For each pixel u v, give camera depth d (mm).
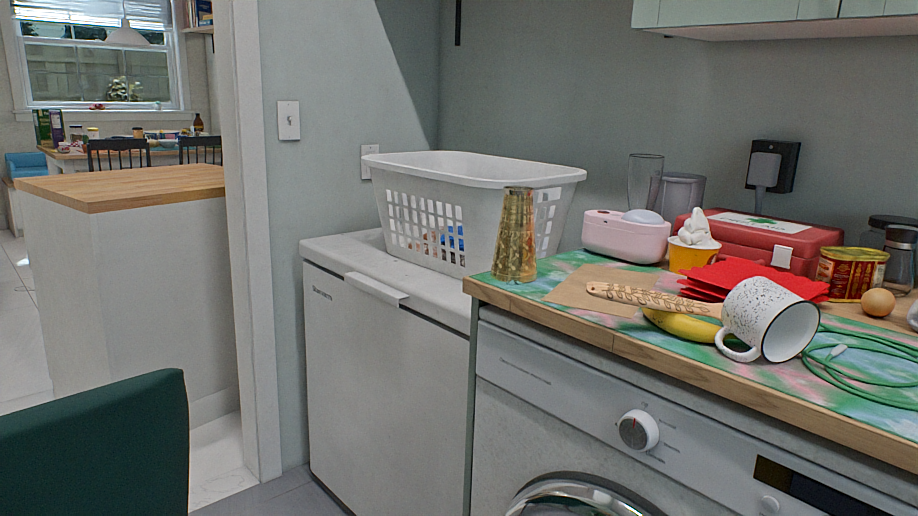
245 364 1959
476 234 1407
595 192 1732
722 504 770
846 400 675
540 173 1656
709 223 1186
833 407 658
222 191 2235
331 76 1881
